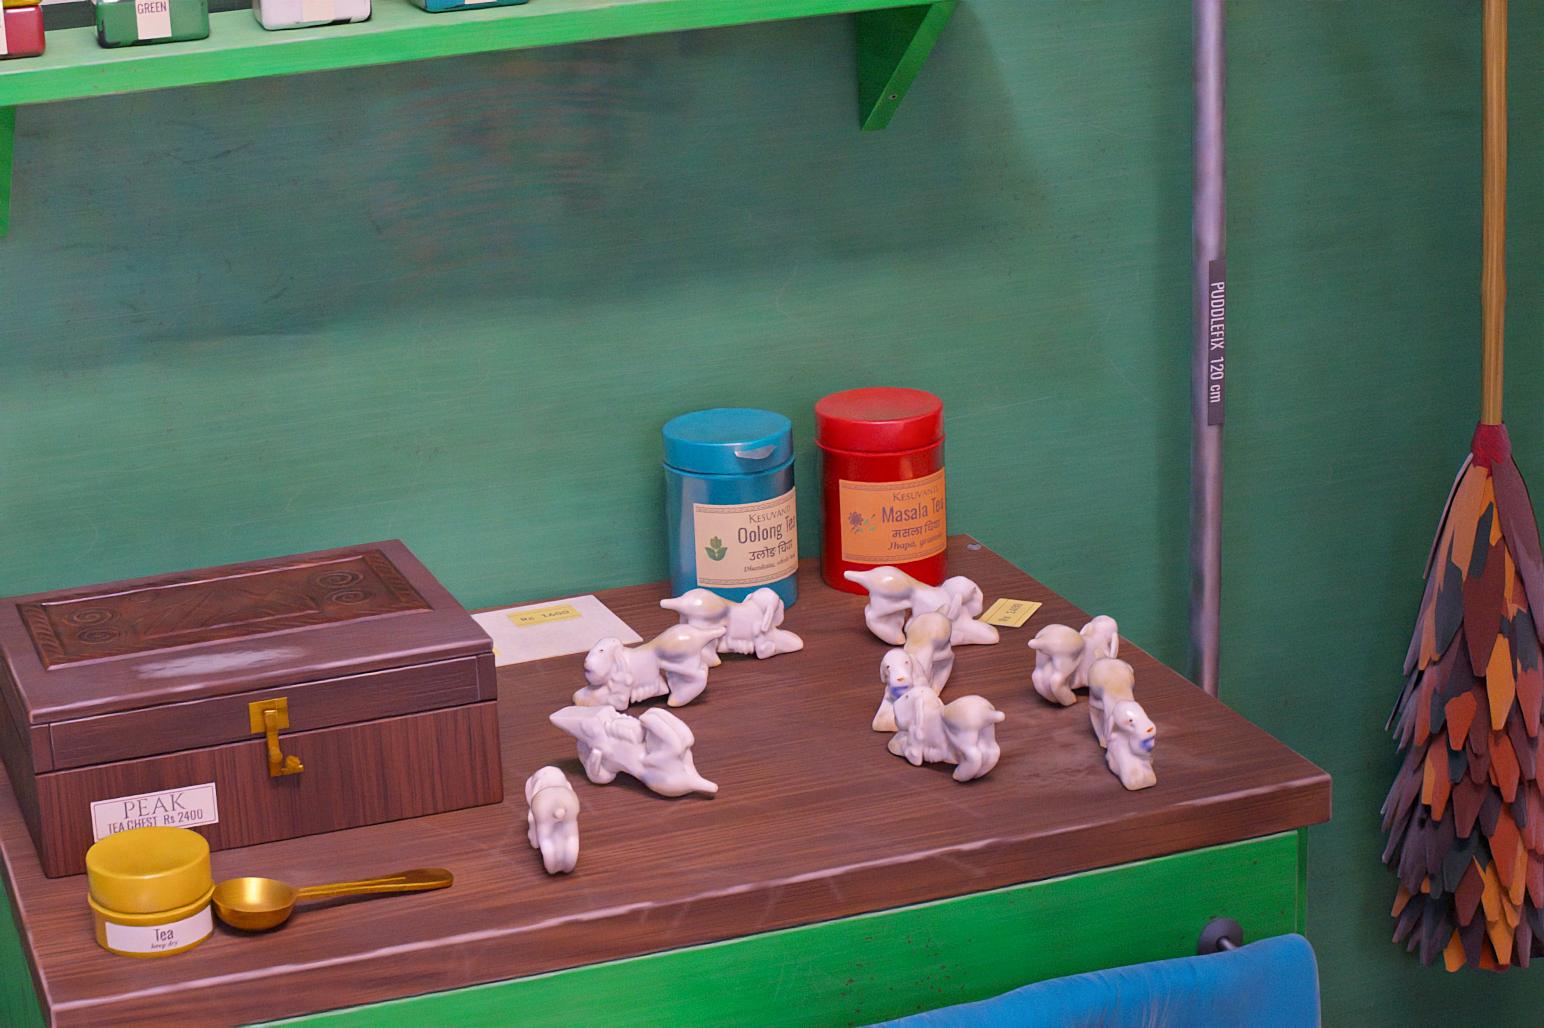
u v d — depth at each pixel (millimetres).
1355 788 1777
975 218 1641
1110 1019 1237
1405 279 1710
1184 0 1642
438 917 1240
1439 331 1722
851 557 1586
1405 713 1708
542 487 1619
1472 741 1657
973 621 1499
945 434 1591
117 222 1537
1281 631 1741
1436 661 1677
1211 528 1646
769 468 1554
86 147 1526
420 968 1219
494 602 1627
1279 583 1734
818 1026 1266
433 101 1560
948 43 1616
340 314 1574
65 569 1570
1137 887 1287
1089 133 1646
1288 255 1689
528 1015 1234
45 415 1551
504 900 1251
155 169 1536
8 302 1534
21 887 1305
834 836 1285
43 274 1535
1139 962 1295
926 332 1649
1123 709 1309
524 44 1428
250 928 1232
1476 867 1678
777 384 1636
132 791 1311
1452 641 1667
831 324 1636
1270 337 1698
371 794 1338
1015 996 1233
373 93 1552
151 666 1335
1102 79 1641
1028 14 1623
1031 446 1678
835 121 1611
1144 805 1286
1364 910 1798
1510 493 1649
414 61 1553
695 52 1586
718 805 1330
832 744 1388
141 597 1427
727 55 1590
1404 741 1701
